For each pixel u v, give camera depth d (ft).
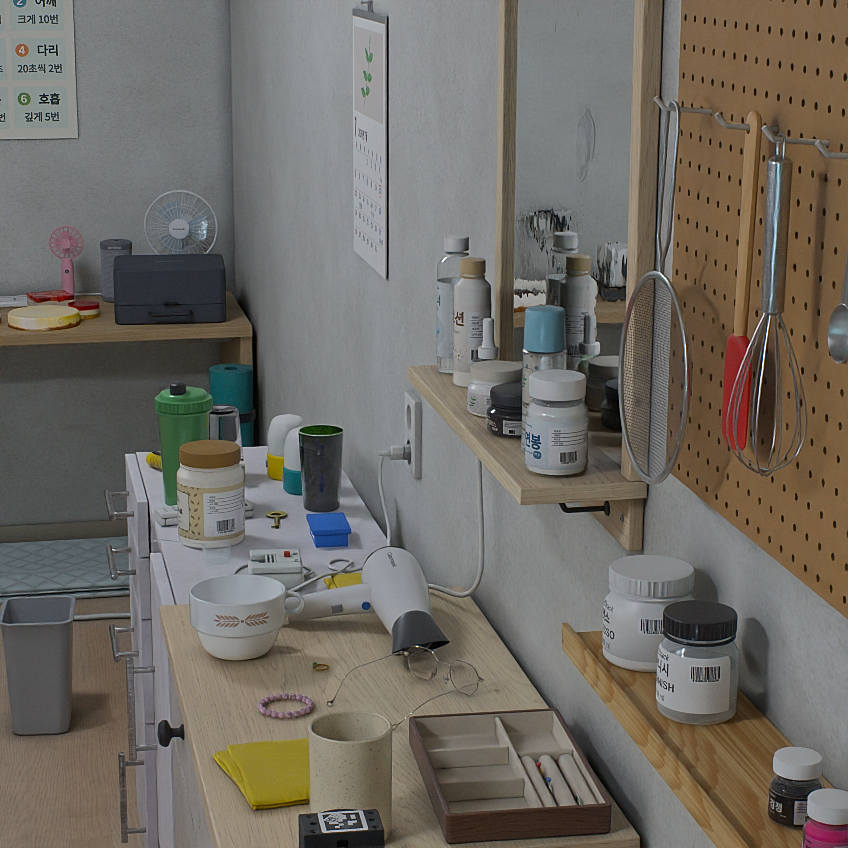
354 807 6.497
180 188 17.872
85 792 13.183
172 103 17.679
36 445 18.159
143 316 16.582
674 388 5.795
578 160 6.973
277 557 9.637
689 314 5.855
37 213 17.666
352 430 12.180
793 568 5.156
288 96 14.222
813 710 5.223
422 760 7.051
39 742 13.977
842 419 4.806
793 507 5.136
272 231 15.419
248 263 17.058
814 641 5.195
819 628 5.158
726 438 5.343
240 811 6.823
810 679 5.233
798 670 5.312
